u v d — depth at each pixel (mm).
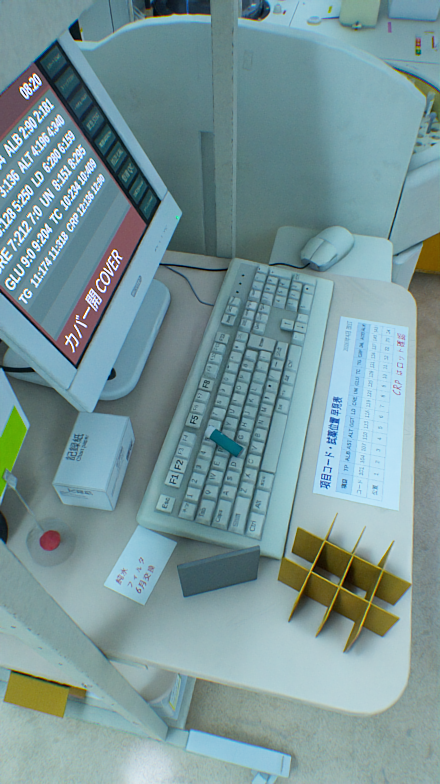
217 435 636
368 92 806
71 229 615
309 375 730
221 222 846
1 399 491
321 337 773
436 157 969
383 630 528
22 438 537
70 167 626
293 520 620
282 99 842
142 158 749
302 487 645
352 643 540
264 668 528
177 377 747
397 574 581
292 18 1370
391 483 646
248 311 777
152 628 551
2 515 613
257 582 578
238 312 785
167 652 537
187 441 644
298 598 509
